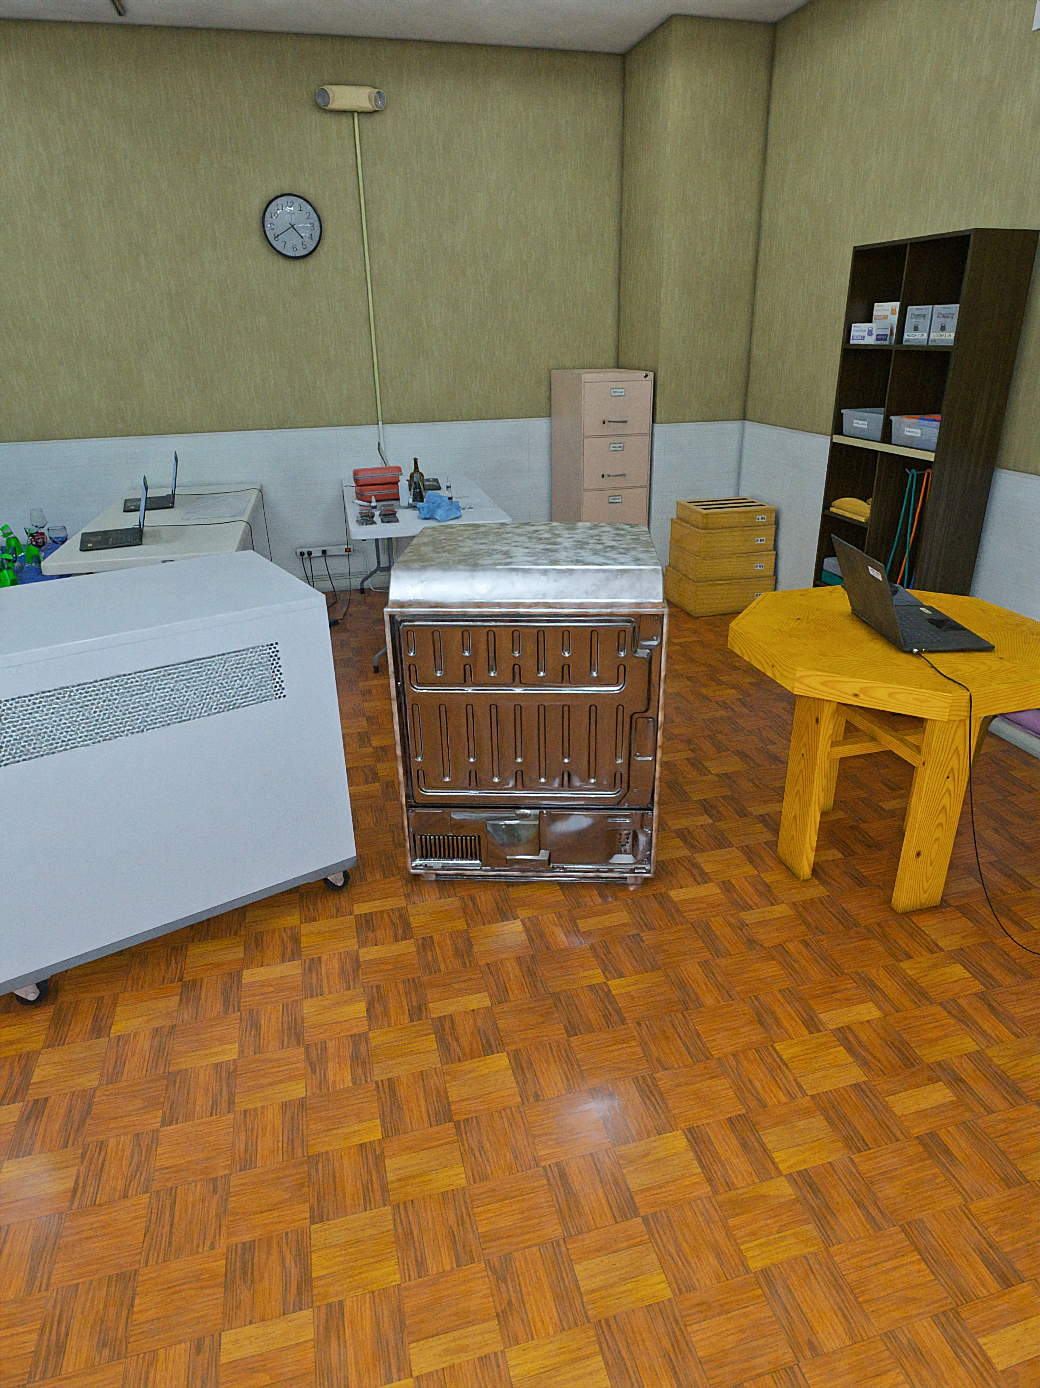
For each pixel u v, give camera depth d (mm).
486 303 5039
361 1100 1818
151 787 2032
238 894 2266
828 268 4101
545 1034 1983
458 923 2363
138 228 4433
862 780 3070
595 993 2104
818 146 4054
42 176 4237
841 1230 1533
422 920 2378
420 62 4477
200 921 2386
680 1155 1683
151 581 2275
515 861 2467
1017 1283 1438
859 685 2012
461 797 2410
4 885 1909
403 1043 1964
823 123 3995
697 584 4757
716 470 5125
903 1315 1395
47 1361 1348
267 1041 1974
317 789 2300
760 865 2595
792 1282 1450
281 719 2170
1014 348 3043
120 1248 1521
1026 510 3132
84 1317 1411
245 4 3892
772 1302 1420
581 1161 1675
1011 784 3024
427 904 2444
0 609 2061
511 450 5414
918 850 2286
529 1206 1589
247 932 2339
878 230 3725
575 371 5024
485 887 2515
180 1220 1570
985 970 2151
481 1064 1904
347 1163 1678
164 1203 1602
